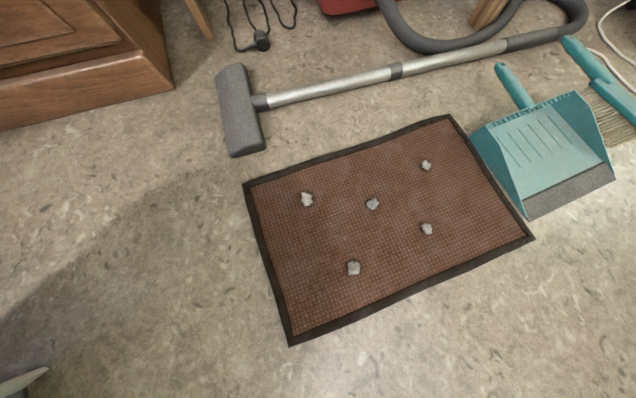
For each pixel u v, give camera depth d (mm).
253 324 322
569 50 426
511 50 487
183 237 361
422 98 460
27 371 300
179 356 308
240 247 357
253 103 410
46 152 406
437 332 322
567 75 487
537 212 382
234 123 396
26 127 423
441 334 322
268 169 402
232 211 376
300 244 350
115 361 305
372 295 328
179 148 413
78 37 324
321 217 364
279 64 484
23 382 280
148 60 387
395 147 410
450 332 323
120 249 353
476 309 333
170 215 372
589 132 415
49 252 350
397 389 300
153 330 318
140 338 314
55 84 371
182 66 478
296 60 488
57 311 323
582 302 339
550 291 343
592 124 407
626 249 366
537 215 381
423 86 470
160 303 329
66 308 325
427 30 526
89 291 333
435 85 472
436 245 354
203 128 428
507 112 452
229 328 320
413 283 335
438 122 431
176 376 301
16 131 419
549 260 358
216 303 330
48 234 359
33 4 276
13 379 271
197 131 426
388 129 434
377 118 442
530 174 403
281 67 481
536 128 436
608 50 514
